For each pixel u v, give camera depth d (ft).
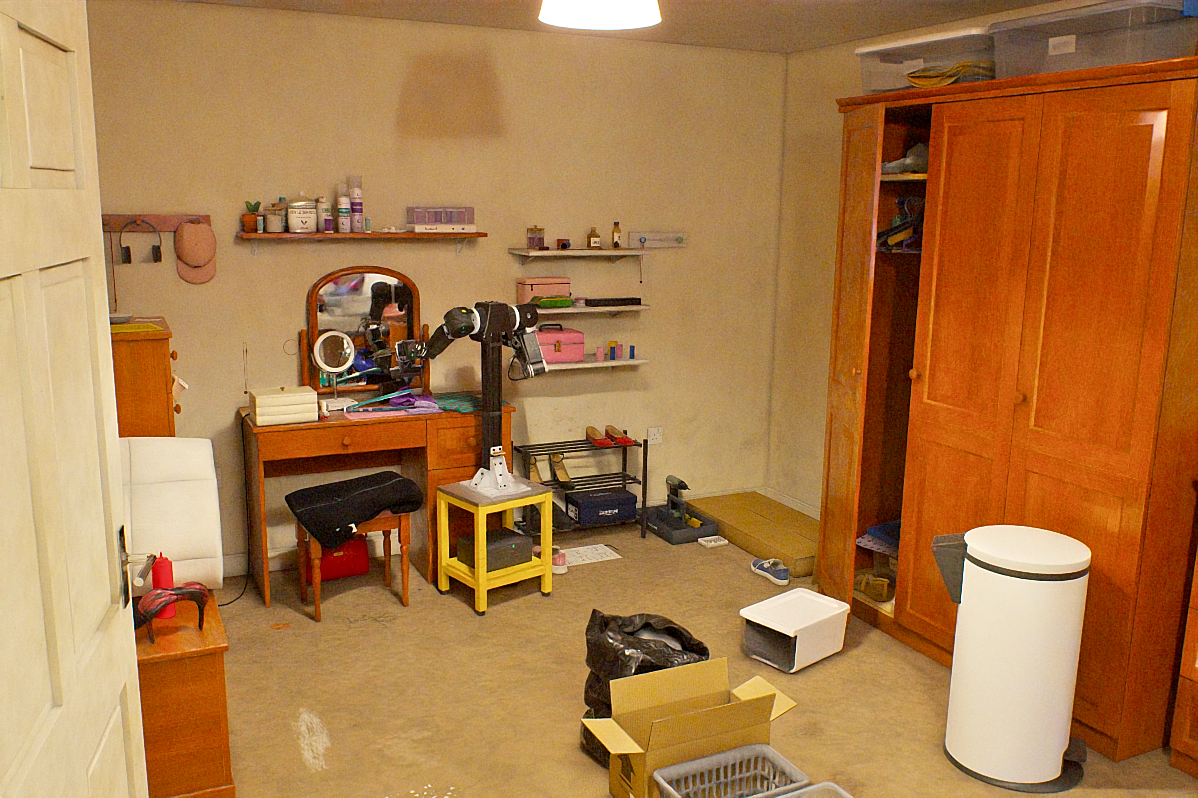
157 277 13.676
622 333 16.859
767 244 17.760
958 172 11.373
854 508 12.449
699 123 16.756
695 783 9.090
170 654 8.731
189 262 13.554
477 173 15.307
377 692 11.397
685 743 8.959
